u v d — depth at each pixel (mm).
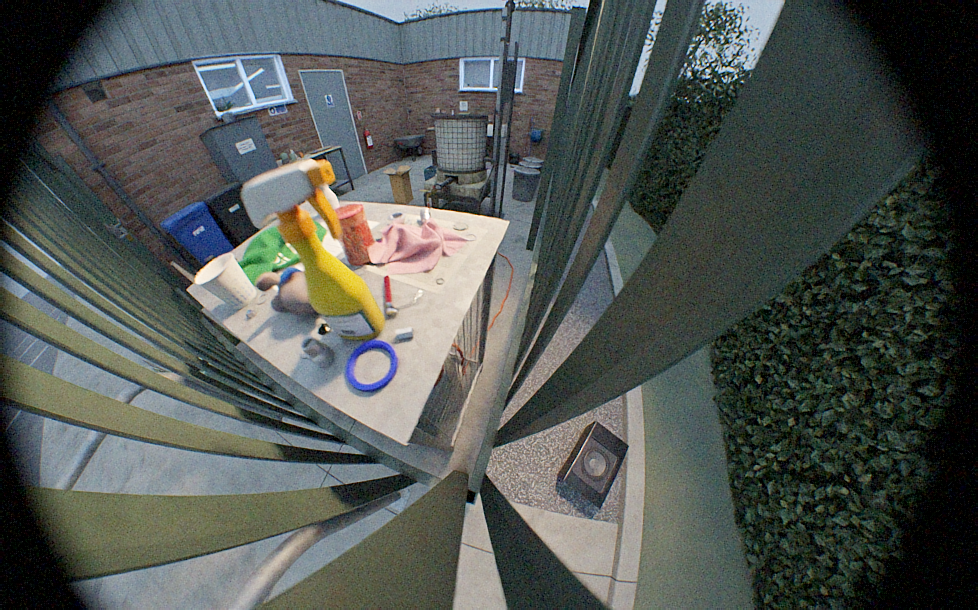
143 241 957
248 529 99
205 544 59
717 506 650
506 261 1883
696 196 61
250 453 213
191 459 669
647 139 104
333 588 54
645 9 87
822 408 396
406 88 3683
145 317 266
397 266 378
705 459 820
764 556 374
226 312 297
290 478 762
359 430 967
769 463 536
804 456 412
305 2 1170
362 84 2727
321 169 116
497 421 704
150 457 577
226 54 911
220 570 398
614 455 835
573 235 326
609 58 218
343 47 2017
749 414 794
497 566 147
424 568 100
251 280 352
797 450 441
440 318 307
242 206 1643
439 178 2079
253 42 1040
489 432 680
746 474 631
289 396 696
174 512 58
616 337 127
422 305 321
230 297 275
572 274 284
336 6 1495
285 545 226
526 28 2311
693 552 542
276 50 1303
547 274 588
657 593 465
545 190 1515
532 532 118
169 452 643
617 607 450
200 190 1356
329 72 2102
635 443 904
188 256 1445
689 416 993
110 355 98
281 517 141
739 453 787
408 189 2605
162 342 262
